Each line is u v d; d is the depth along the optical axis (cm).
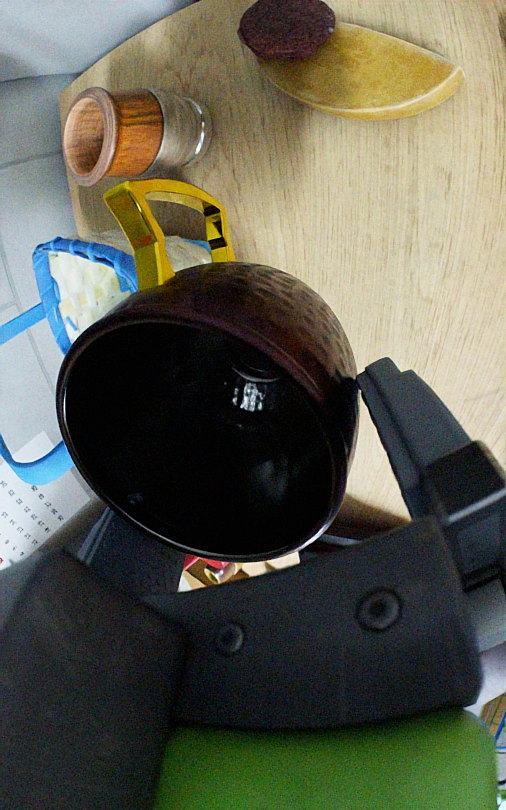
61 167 29.7
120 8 8.1
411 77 7.2
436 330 18.4
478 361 17.4
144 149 15.2
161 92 13.0
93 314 32.2
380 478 29.6
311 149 15.5
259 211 21.0
